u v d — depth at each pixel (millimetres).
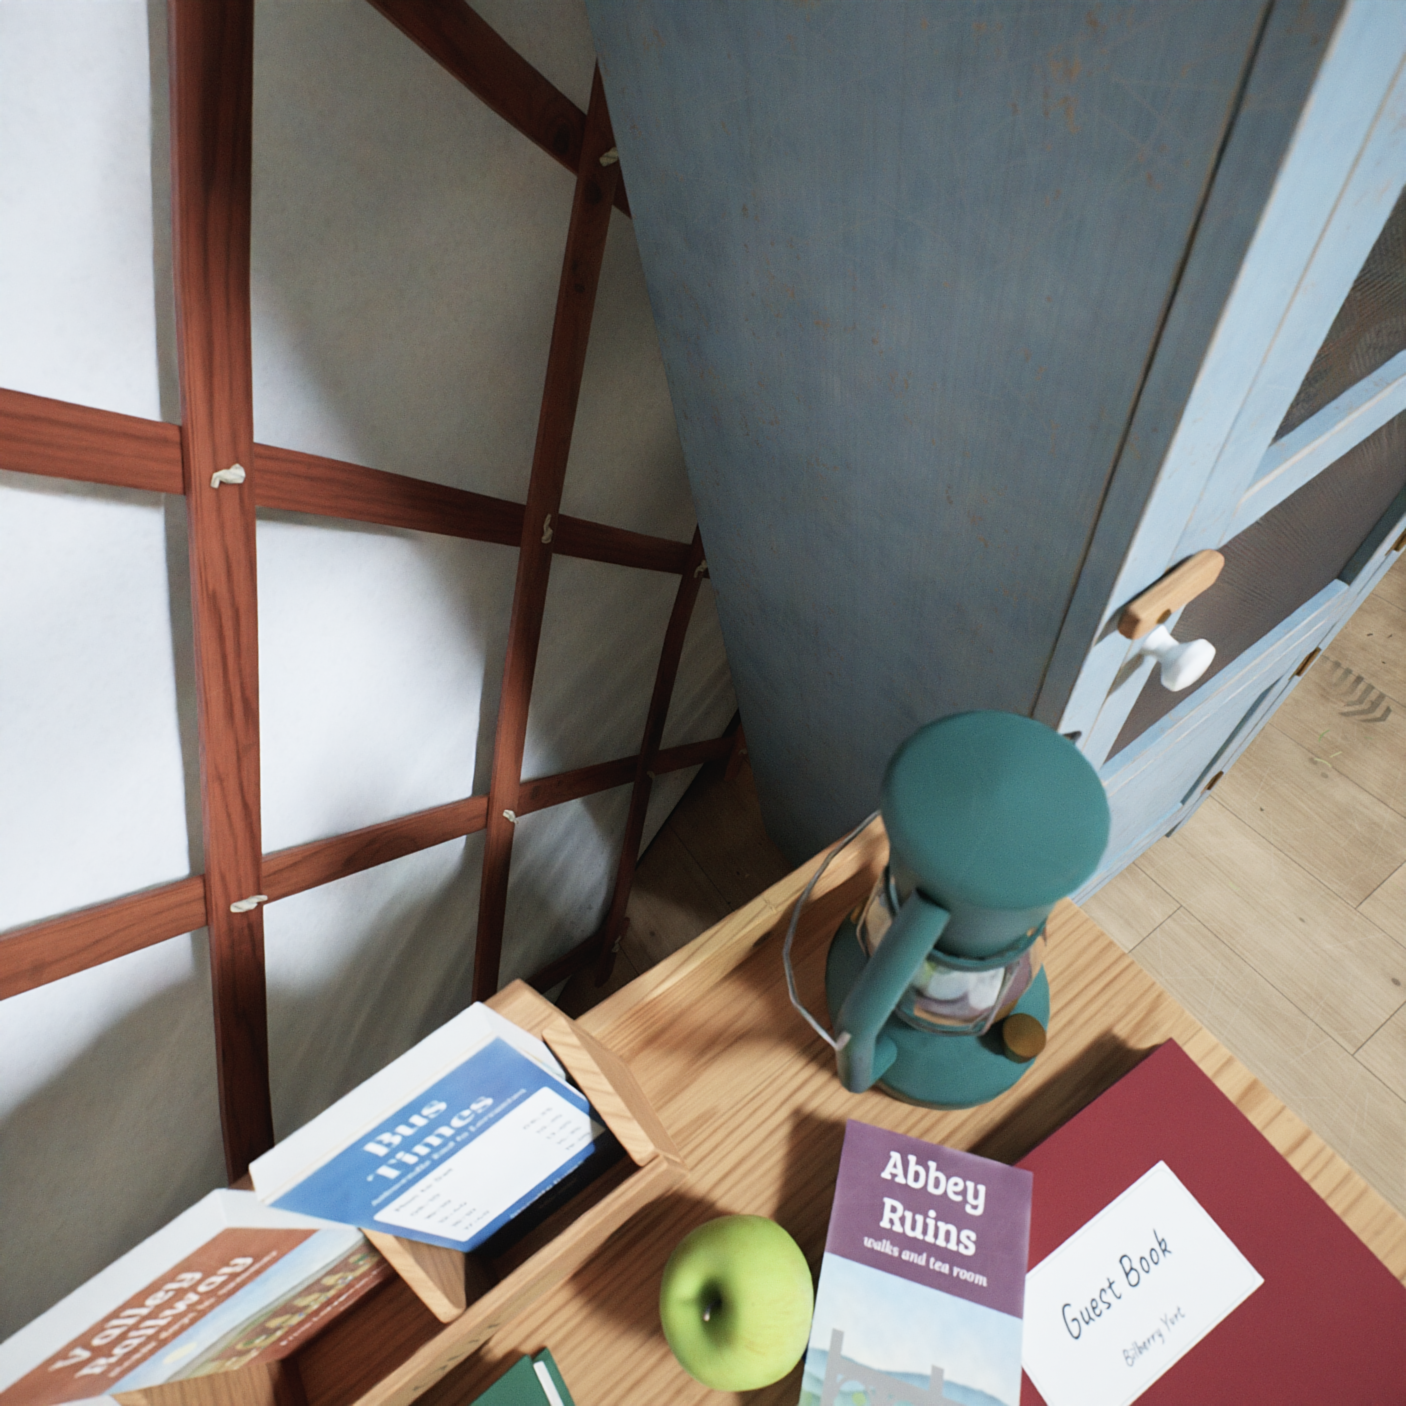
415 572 740
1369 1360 373
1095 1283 402
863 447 494
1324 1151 436
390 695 762
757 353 538
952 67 302
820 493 573
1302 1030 1157
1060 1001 496
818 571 648
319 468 577
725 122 431
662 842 1472
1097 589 392
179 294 454
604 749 1179
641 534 970
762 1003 522
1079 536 383
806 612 717
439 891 941
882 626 608
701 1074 504
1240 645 723
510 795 908
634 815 1217
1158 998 489
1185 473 340
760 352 534
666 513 1063
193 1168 706
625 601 1065
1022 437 378
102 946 539
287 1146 307
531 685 871
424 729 822
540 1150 404
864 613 621
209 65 425
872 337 429
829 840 1099
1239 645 718
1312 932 1225
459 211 643
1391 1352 373
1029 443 376
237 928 622
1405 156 273
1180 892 1287
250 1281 340
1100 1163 430
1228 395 314
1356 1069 1121
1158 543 377
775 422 570
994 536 436
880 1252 421
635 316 865
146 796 582
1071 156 283
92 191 440
